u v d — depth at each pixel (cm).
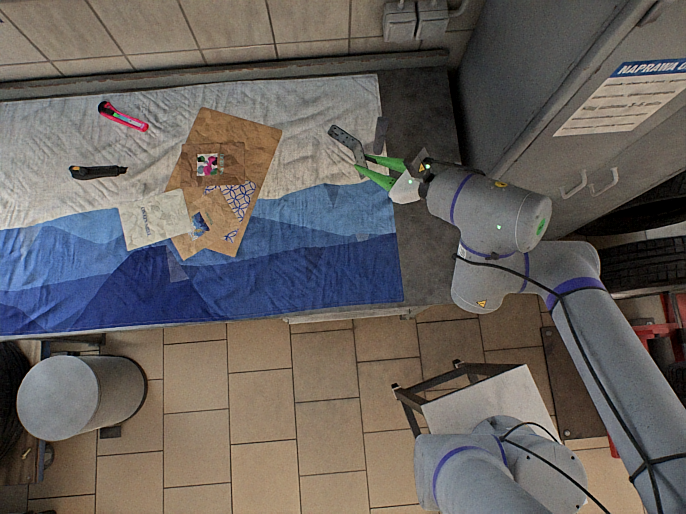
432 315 200.1
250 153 121.9
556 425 189.6
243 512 182.0
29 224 117.5
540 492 91.2
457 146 122.7
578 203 141.0
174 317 112.1
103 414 159.7
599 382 60.2
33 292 113.5
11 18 102.2
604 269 158.4
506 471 86.8
